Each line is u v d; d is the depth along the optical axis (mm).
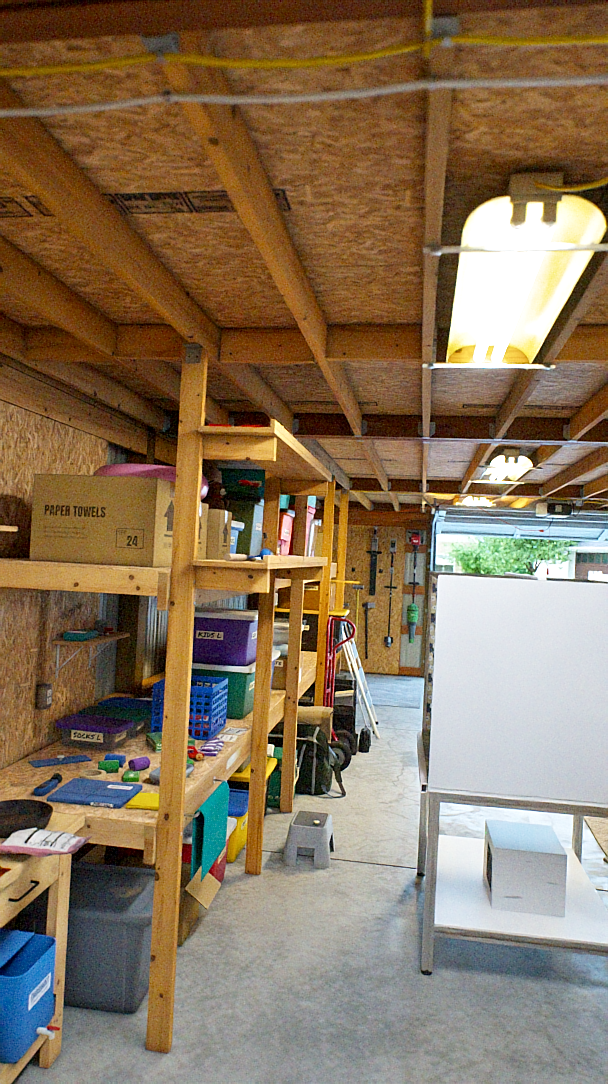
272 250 1843
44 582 2793
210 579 2757
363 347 2816
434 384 3732
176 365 3607
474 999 3135
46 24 1071
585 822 5387
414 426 4545
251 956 3381
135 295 2627
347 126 1529
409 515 11786
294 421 4664
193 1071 2618
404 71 1348
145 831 2708
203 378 2739
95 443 4059
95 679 4531
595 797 3201
